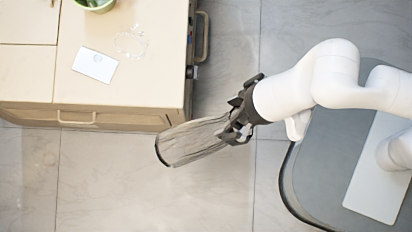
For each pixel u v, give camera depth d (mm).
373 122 1794
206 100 2120
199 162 2094
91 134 2109
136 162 2095
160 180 2087
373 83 1016
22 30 1582
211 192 2080
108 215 2073
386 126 1793
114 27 1579
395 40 2142
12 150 2104
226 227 2065
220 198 2077
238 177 2086
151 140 2105
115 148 2102
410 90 1013
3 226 2071
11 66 1569
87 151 2102
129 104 1554
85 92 1558
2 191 2086
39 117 1842
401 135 1498
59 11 1589
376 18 2152
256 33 2149
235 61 2137
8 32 1582
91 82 1562
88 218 2073
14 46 1576
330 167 1789
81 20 1583
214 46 2144
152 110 1605
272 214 2069
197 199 2078
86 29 1580
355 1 2161
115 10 1585
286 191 1986
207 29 1971
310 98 1073
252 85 1181
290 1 2163
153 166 2093
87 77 1563
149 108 1576
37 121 1925
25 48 1575
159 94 1556
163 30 1577
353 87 989
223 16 2158
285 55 2138
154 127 1929
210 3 2164
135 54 1570
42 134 2111
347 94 988
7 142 2108
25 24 1584
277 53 2139
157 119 1772
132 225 2068
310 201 1777
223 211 2072
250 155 2095
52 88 1561
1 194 2085
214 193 2080
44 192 2085
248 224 2065
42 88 1561
